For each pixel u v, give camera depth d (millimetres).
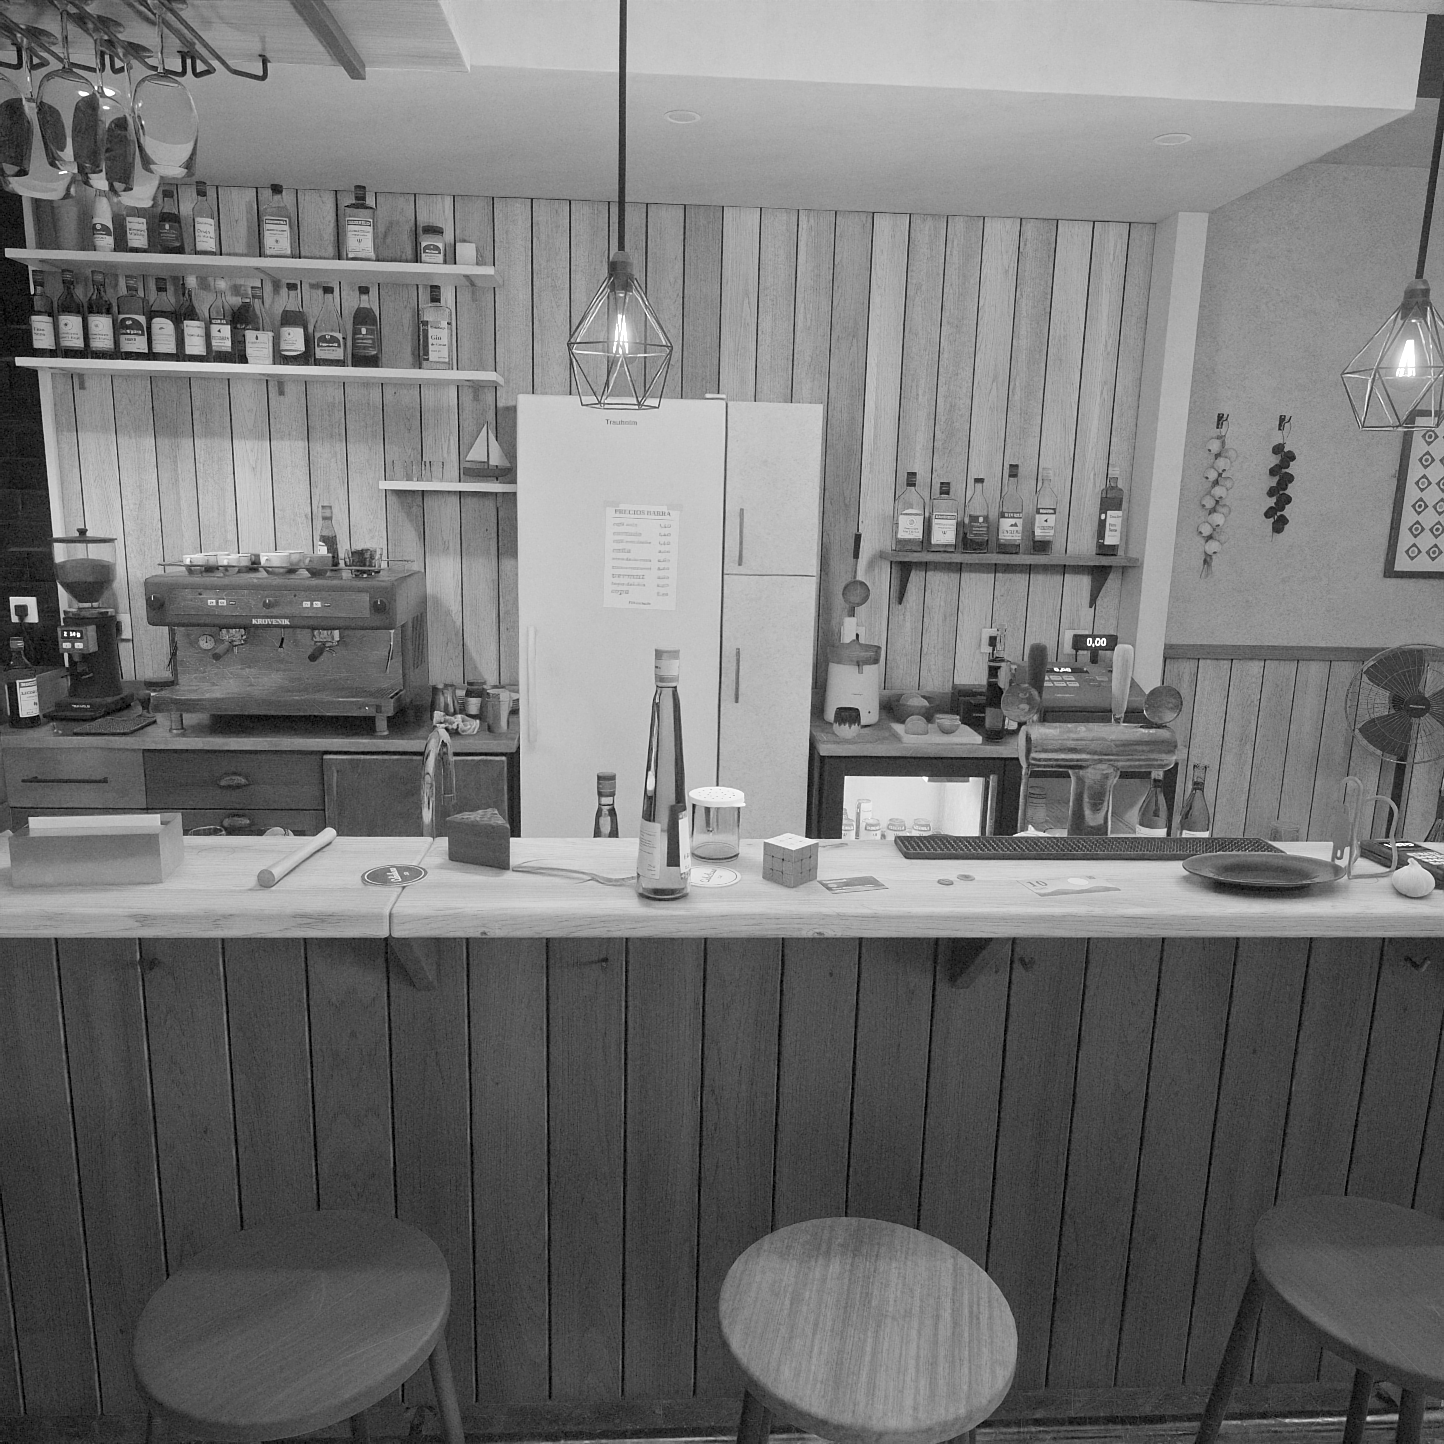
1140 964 1774
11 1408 1814
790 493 3317
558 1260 1818
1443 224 3778
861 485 3839
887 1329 1217
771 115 2761
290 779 3349
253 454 3702
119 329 3435
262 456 3705
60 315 3415
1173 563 3956
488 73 2528
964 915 1489
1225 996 1794
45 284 3563
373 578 3335
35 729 3336
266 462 3710
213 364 3433
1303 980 1797
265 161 3261
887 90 2573
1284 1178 1867
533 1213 1799
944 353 3767
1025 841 1776
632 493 3207
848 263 3692
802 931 1480
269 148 3134
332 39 1519
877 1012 1764
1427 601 4038
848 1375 1152
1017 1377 1915
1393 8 2557
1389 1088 1845
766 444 3284
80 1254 1767
